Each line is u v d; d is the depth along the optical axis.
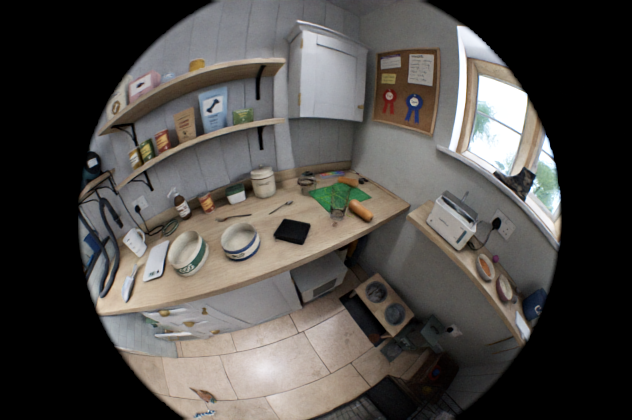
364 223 0.573
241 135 0.575
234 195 0.629
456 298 0.461
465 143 0.429
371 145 0.829
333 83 0.471
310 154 0.867
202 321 0.428
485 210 0.299
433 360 0.405
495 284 0.164
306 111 0.521
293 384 0.475
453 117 0.295
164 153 0.258
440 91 0.270
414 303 0.805
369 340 0.778
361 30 0.278
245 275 0.366
